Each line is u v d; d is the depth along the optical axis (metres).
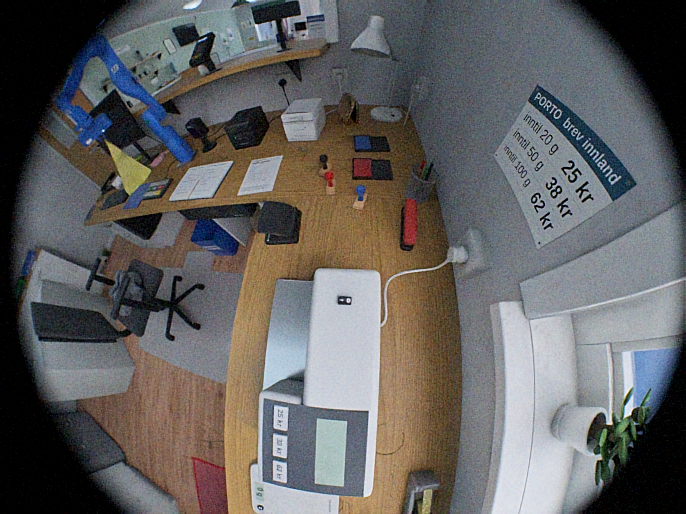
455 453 0.270
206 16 2.120
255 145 0.701
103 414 0.633
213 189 0.591
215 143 0.750
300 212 0.520
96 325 0.435
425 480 0.226
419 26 0.444
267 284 0.451
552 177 0.156
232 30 3.254
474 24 0.196
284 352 0.344
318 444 0.194
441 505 0.208
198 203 0.585
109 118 0.410
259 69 0.632
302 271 0.463
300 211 0.521
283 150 0.678
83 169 0.813
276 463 0.176
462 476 0.224
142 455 0.573
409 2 0.355
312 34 1.197
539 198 0.183
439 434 0.296
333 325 0.269
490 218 0.305
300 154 0.659
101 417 0.611
